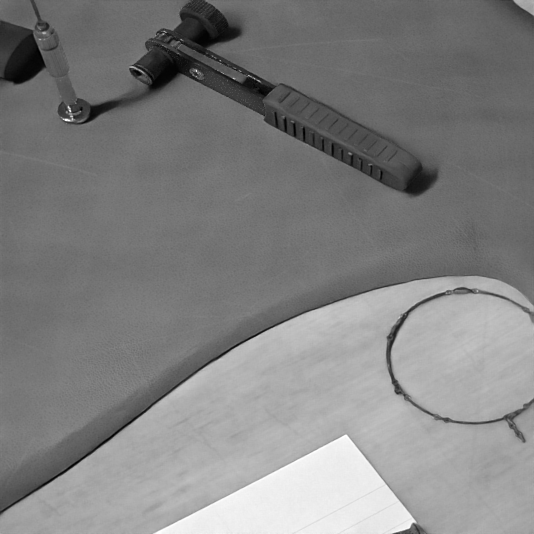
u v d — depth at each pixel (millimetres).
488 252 408
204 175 423
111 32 451
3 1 460
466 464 378
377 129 430
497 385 389
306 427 384
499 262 406
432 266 406
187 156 426
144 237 412
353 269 406
